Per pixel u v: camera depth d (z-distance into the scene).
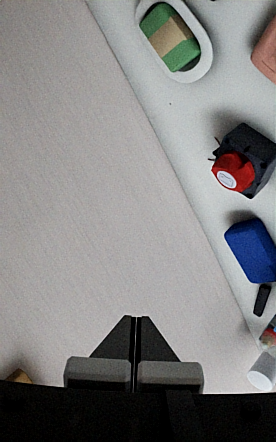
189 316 0.715
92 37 0.629
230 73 0.527
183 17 0.504
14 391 0.115
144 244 0.667
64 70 0.596
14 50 0.548
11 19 0.545
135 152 0.667
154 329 0.170
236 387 0.782
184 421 0.100
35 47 0.568
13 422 0.104
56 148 0.584
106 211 0.628
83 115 0.613
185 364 0.137
